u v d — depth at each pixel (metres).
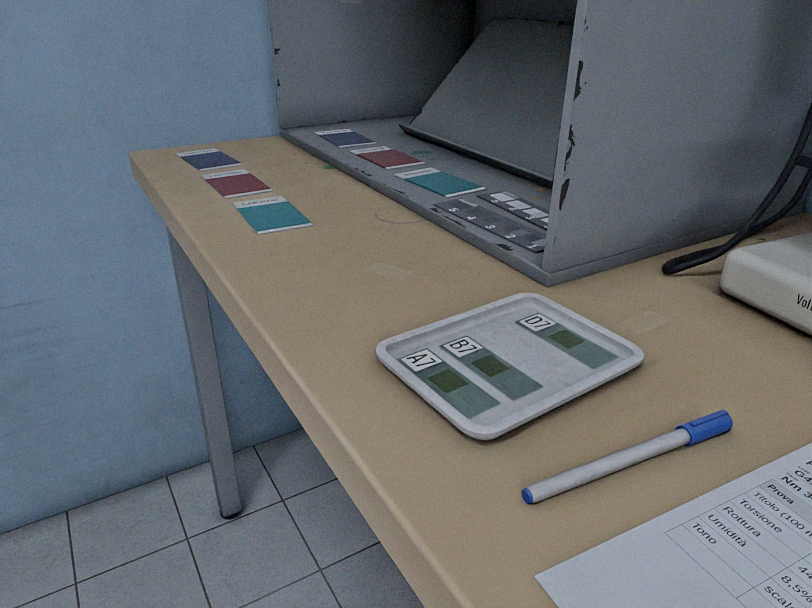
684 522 0.295
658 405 0.378
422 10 1.048
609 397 0.385
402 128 0.981
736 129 0.569
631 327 0.464
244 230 0.633
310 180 0.796
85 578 1.113
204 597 1.082
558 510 0.302
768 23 0.529
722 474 0.325
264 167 0.848
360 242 0.609
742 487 0.316
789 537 0.288
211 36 1.024
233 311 0.520
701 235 0.614
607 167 0.498
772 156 0.621
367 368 0.410
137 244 1.104
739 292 0.489
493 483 0.317
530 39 0.894
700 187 0.578
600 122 0.472
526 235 0.588
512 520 0.296
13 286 1.026
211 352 1.055
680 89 0.505
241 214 0.675
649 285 0.530
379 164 0.810
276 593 1.091
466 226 0.614
